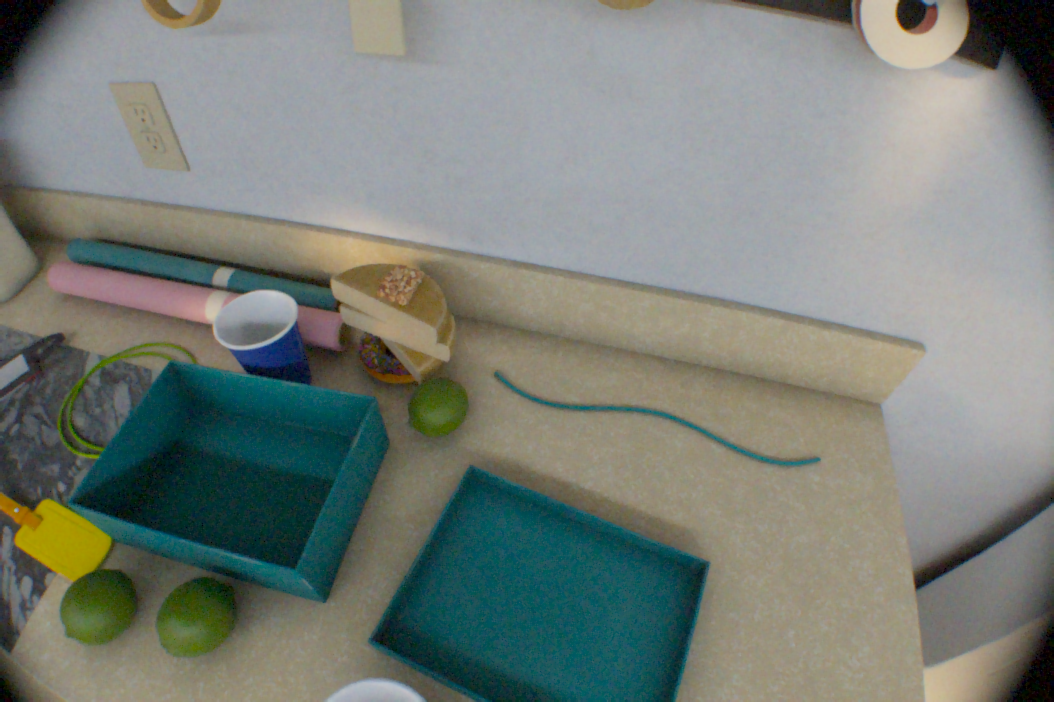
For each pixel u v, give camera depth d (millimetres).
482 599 462
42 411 582
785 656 432
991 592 694
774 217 497
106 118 613
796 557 492
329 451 557
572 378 635
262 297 567
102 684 397
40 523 482
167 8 429
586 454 565
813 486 543
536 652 433
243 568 424
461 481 513
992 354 532
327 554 446
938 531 810
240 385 537
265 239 688
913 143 405
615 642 439
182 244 741
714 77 418
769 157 455
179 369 539
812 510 525
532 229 586
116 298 678
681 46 407
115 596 405
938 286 496
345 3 446
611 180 517
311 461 548
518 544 495
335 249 668
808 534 507
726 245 536
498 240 611
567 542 498
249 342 588
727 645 439
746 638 443
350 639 438
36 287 736
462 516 513
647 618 453
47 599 439
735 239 528
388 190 598
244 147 600
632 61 427
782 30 375
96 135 640
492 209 580
